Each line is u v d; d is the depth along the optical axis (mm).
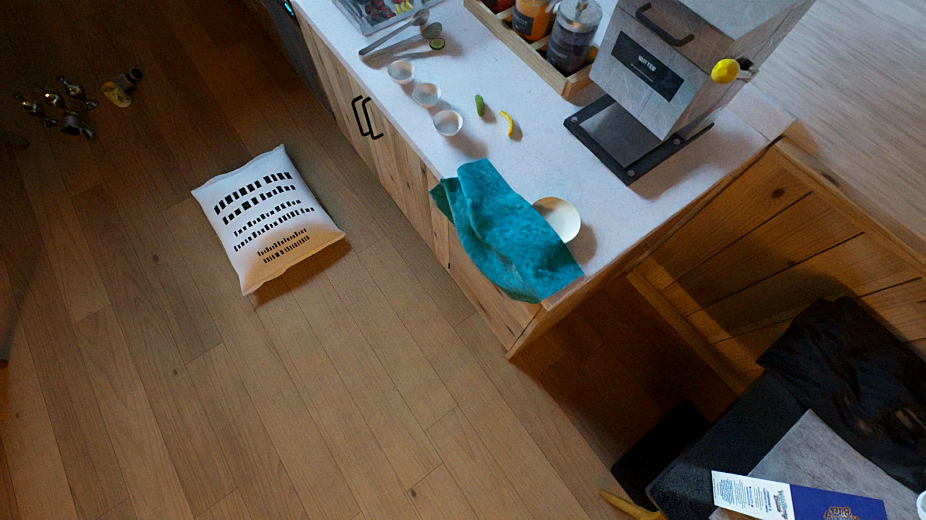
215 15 2402
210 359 1578
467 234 875
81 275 1711
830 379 839
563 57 937
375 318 1659
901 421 816
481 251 873
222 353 1588
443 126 926
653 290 1637
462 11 1107
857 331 902
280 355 1590
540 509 1391
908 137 748
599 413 1524
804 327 901
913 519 756
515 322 1192
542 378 1573
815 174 879
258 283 1663
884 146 785
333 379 1556
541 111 963
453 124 929
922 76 690
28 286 1686
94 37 2306
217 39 2318
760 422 824
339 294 1698
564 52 925
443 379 1564
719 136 942
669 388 1566
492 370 1582
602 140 899
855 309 929
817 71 808
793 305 1134
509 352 1491
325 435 1474
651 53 680
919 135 734
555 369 1588
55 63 2216
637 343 1637
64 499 1376
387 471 1430
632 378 1579
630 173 860
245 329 1629
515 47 1025
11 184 1890
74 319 1633
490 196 849
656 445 1467
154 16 2388
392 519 1371
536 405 1531
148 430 1470
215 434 1468
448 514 1380
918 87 701
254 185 1749
